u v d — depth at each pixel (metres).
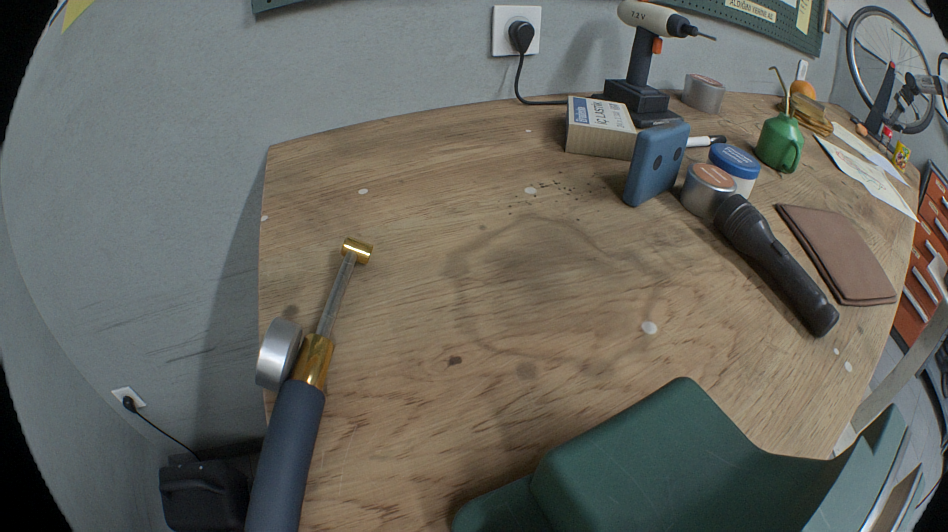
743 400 0.215
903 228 0.416
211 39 0.352
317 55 0.447
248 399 0.782
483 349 0.250
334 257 0.313
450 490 0.179
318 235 0.334
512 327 0.265
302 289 0.283
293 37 0.414
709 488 0.110
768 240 0.296
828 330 0.233
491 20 0.523
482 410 0.217
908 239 0.388
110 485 0.378
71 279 0.372
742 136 0.587
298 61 0.439
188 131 0.409
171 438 0.711
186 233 0.494
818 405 0.201
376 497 0.172
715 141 0.520
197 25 0.326
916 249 0.986
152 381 0.603
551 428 0.208
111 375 0.524
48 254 0.307
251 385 0.760
